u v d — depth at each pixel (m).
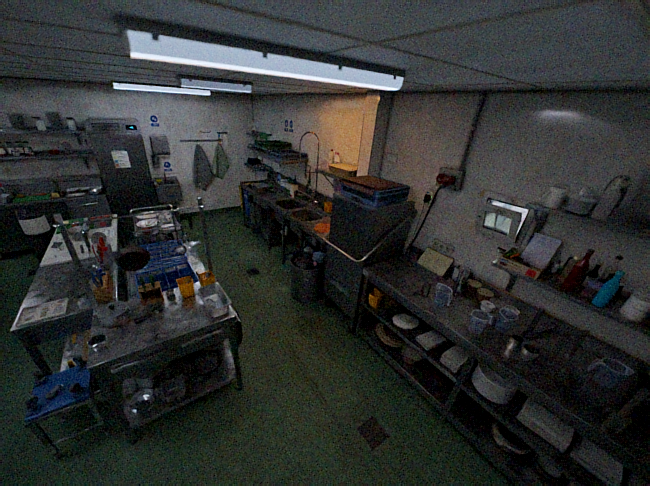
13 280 3.587
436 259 2.675
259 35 0.874
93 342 1.631
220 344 2.589
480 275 2.408
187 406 2.233
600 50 0.778
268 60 0.996
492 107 2.044
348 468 1.905
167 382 2.113
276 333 3.017
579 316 1.875
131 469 1.824
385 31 0.749
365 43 0.876
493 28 0.663
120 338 1.727
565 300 1.924
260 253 4.637
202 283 2.154
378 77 1.300
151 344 1.700
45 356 2.574
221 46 0.895
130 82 3.506
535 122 1.848
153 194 4.716
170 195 5.189
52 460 1.838
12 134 3.951
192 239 4.967
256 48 0.958
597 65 0.965
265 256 4.554
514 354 1.765
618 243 1.637
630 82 1.248
